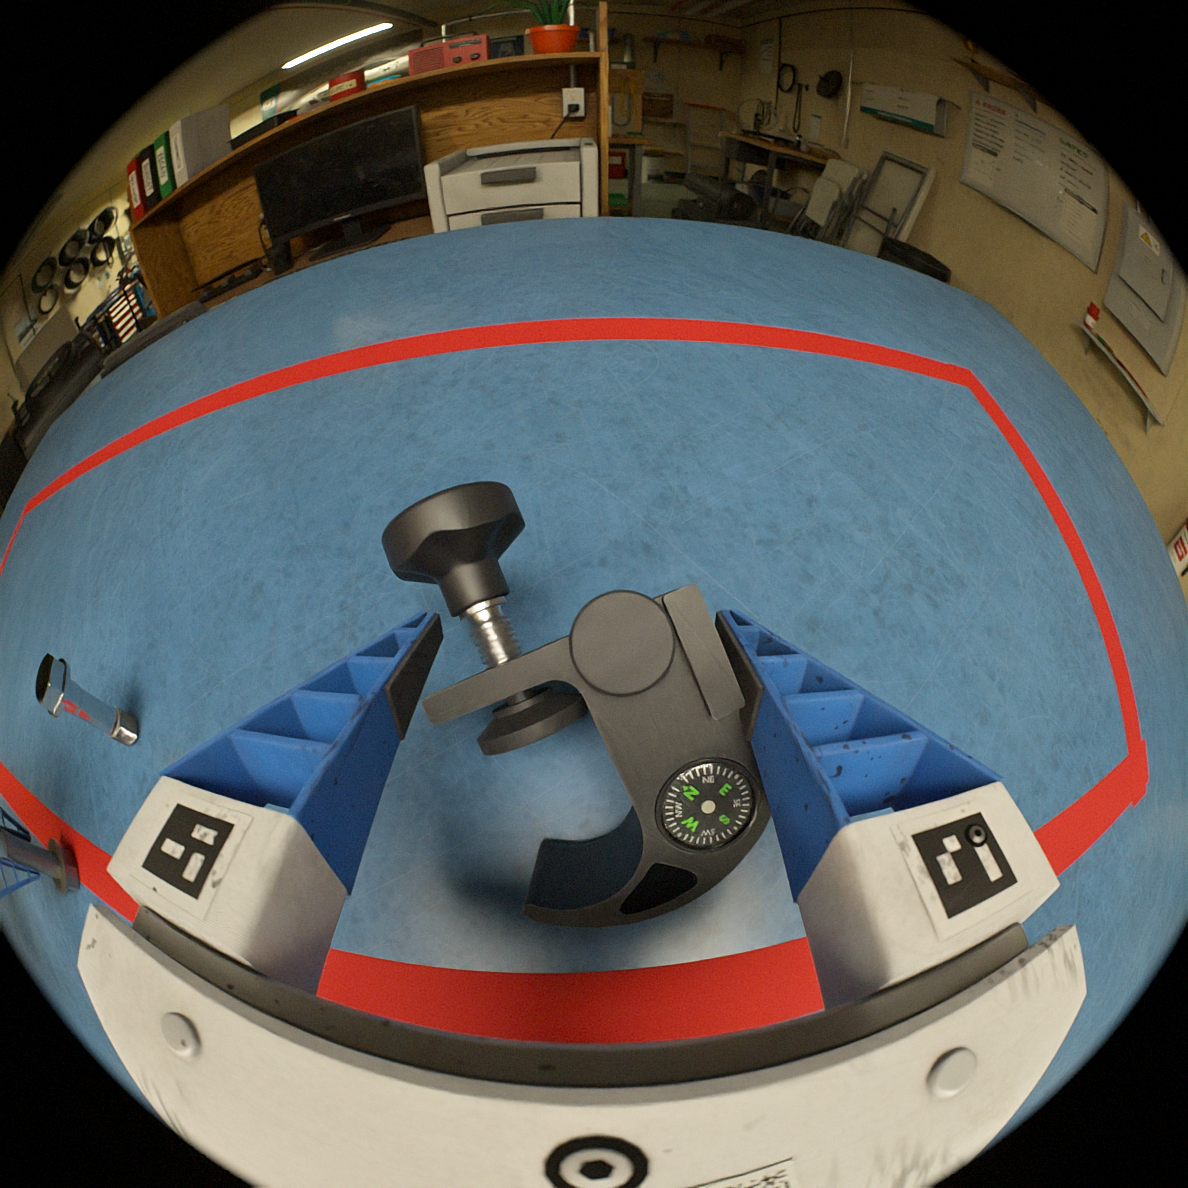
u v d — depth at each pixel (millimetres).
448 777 145
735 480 208
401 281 345
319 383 261
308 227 837
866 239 2008
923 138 1072
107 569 192
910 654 164
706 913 123
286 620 174
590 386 243
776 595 178
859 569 184
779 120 2494
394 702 82
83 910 81
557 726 98
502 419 229
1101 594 176
